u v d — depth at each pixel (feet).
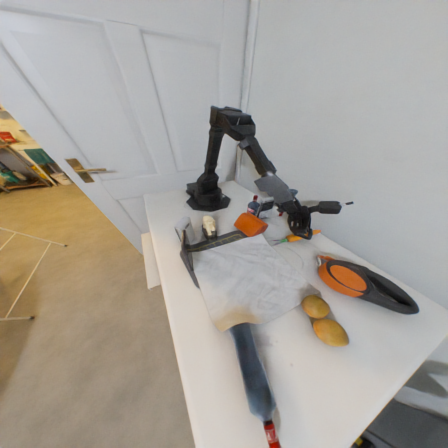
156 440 1.911
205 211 2.132
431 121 0.981
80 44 1.512
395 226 1.337
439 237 1.137
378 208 1.396
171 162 2.738
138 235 3.798
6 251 4.587
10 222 5.844
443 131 0.957
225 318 0.983
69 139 1.998
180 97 2.113
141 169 2.639
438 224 1.117
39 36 1.401
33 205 6.963
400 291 1.044
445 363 1.390
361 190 1.460
